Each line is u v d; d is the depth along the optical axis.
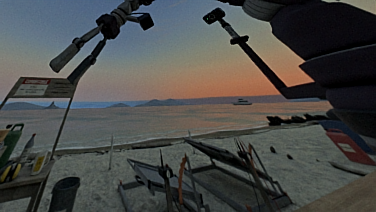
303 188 1.382
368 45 0.097
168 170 0.983
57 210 0.933
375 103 0.086
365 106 0.090
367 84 0.093
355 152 1.938
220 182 1.530
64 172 1.877
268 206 1.046
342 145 2.046
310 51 0.128
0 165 1.034
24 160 1.138
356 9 0.117
